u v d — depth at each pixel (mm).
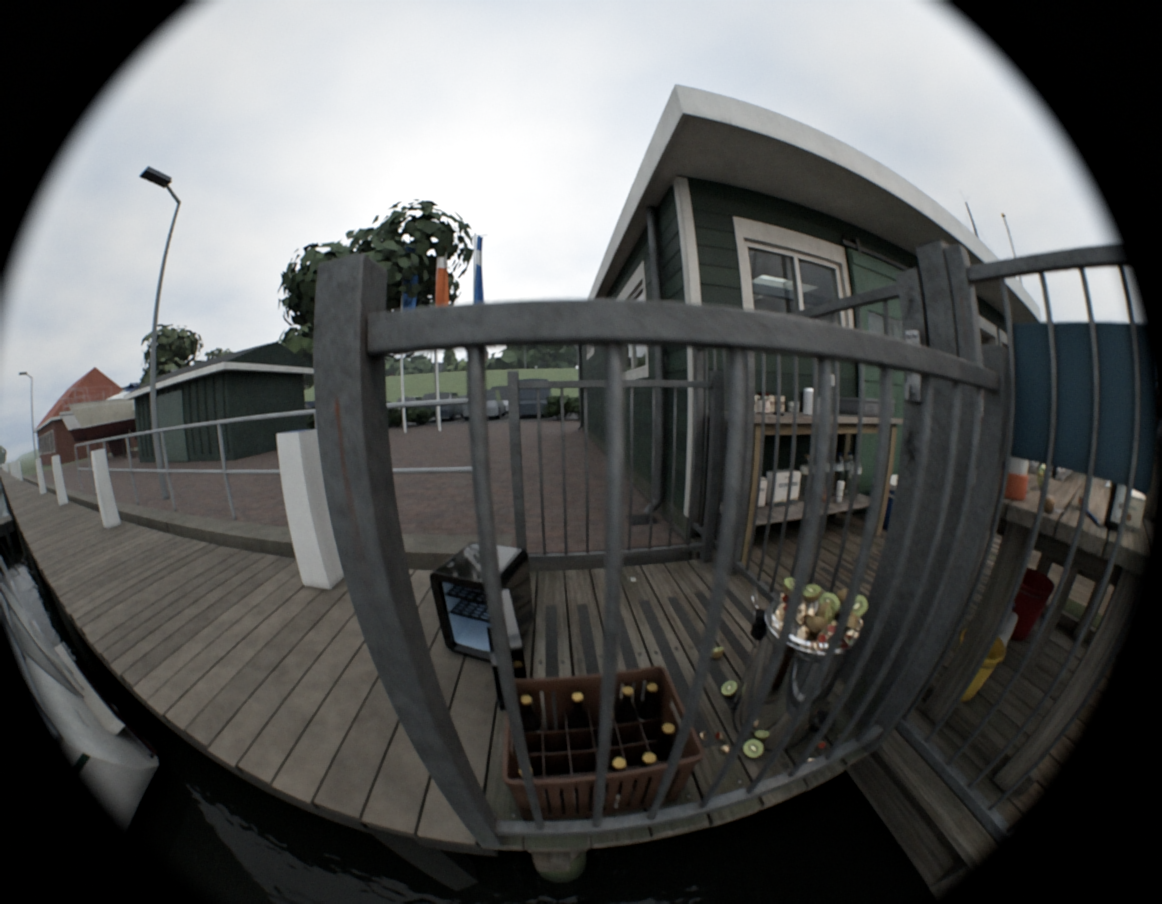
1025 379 246
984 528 321
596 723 749
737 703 742
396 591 278
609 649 306
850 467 1844
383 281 262
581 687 722
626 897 530
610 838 414
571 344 272
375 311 254
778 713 572
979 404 299
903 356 267
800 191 1648
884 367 280
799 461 2123
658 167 1685
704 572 1651
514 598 1092
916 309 503
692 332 254
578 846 396
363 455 246
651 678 737
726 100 1120
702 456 2076
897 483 620
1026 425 254
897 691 437
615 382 265
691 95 1116
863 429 1589
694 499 2066
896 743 412
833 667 513
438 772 317
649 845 808
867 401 1563
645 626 1256
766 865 528
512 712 316
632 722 679
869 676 584
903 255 1895
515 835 382
